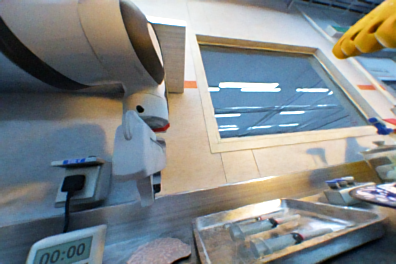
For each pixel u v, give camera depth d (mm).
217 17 936
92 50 130
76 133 396
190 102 532
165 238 229
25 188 316
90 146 386
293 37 1017
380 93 858
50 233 245
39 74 137
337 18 1482
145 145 134
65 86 160
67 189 268
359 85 853
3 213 290
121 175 117
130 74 162
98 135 405
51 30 117
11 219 288
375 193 218
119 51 135
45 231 245
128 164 120
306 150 527
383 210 210
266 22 1056
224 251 166
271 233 192
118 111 455
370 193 216
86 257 144
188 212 301
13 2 111
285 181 380
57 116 409
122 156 122
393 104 783
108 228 263
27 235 238
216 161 436
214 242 193
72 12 116
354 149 579
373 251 128
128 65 148
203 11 939
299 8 1297
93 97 462
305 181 392
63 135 387
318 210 226
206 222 254
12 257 224
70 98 445
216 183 403
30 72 133
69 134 391
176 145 437
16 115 389
